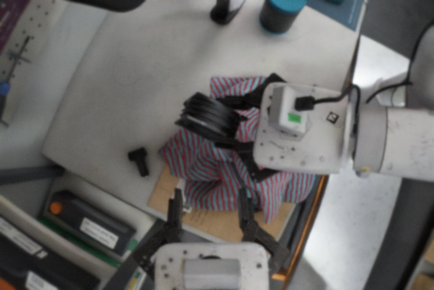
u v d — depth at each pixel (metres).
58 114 0.545
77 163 0.540
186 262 0.146
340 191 0.726
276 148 0.268
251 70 0.557
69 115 0.546
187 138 0.521
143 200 0.538
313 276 0.709
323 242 0.716
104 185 0.538
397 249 1.425
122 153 0.543
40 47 0.387
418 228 1.435
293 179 0.535
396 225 1.435
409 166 0.200
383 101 0.731
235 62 0.558
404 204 1.444
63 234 0.601
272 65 0.559
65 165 0.539
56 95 0.527
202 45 0.559
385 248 1.425
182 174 0.521
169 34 0.560
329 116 0.246
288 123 0.209
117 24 0.560
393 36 1.510
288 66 0.559
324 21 0.568
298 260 0.722
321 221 0.720
